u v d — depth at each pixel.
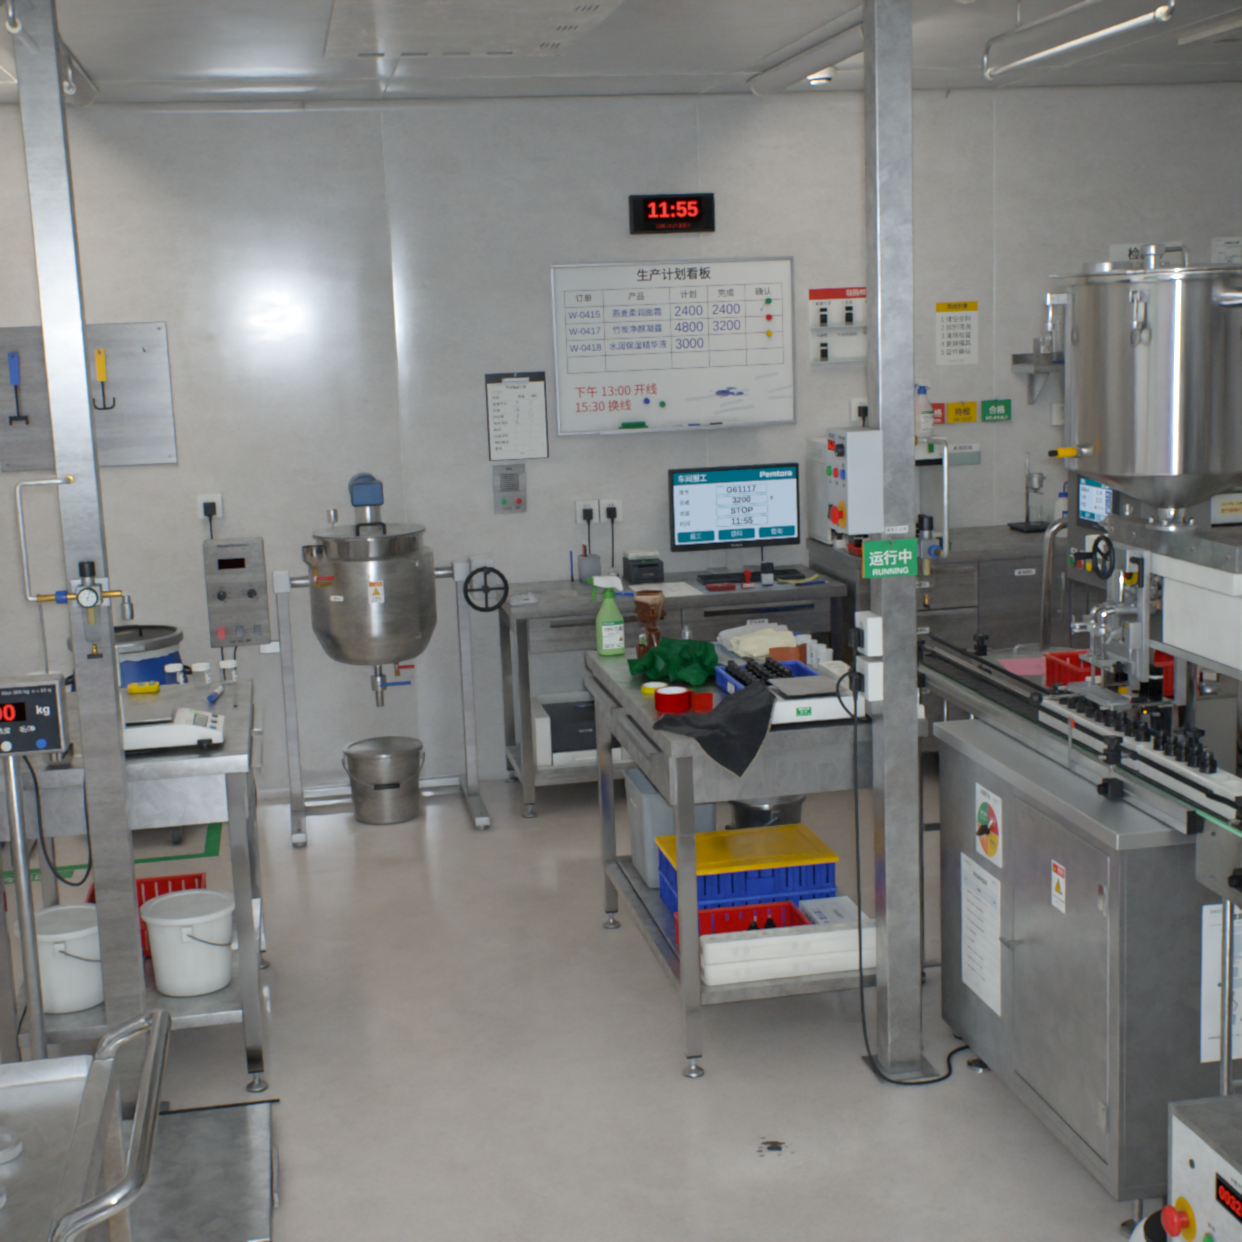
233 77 5.586
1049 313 3.361
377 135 6.322
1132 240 6.912
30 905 3.853
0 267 6.161
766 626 5.019
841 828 5.953
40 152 3.585
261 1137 3.781
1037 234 6.837
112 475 6.342
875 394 3.810
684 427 6.622
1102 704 3.483
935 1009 4.419
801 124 6.598
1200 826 3.087
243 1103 4.023
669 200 6.520
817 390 6.774
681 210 6.534
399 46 4.942
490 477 6.595
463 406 6.533
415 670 6.658
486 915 5.233
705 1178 3.613
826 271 6.706
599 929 5.077
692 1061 4.095
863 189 6.682
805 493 6.831
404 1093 4.062
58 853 6.029
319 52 5.127
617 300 6.565
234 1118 3.877
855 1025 4.340
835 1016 4.399
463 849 5.885
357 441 6.482
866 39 3.715
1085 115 6.796
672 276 6.589
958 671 4.295
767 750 4.034
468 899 5.382
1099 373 3.261
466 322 6.486
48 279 3.627
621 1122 3.874
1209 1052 3.249
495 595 6.162
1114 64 6.152
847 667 4.392
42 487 6.304
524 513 6.641
